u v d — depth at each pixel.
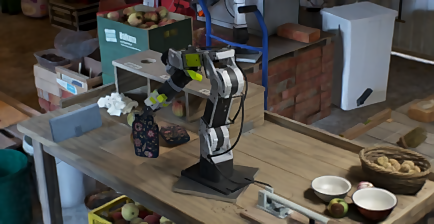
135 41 3.504
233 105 2.535
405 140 3.228
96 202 3.689
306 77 4.393
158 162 2.425
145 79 3.076
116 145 2.541
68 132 2.595
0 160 3.620
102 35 3.686
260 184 2.271
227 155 2.241
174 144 2.538
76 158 2.495
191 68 2.271
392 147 2.302
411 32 5.658
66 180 3.610
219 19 4.663
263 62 3.119
